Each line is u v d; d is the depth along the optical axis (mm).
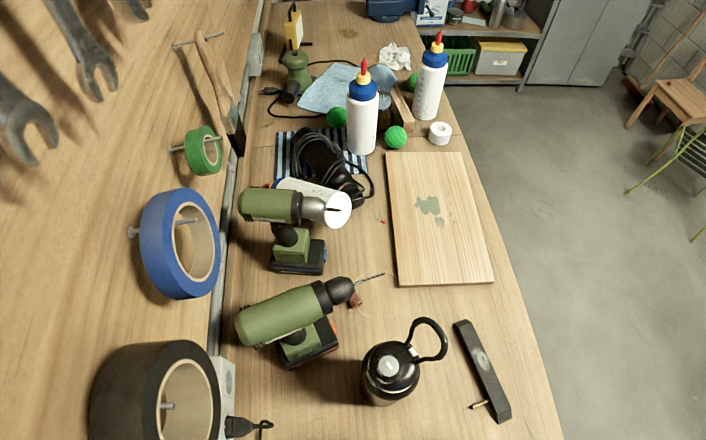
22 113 136
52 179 213
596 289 1719
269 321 482
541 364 679
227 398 522
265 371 670
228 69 709
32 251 190
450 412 631
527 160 2224
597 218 1975
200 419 282
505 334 716
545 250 1851
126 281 302
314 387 656
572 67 2492
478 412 630
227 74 701
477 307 750
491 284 781
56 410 189
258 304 501
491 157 2229
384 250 827
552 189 2092
